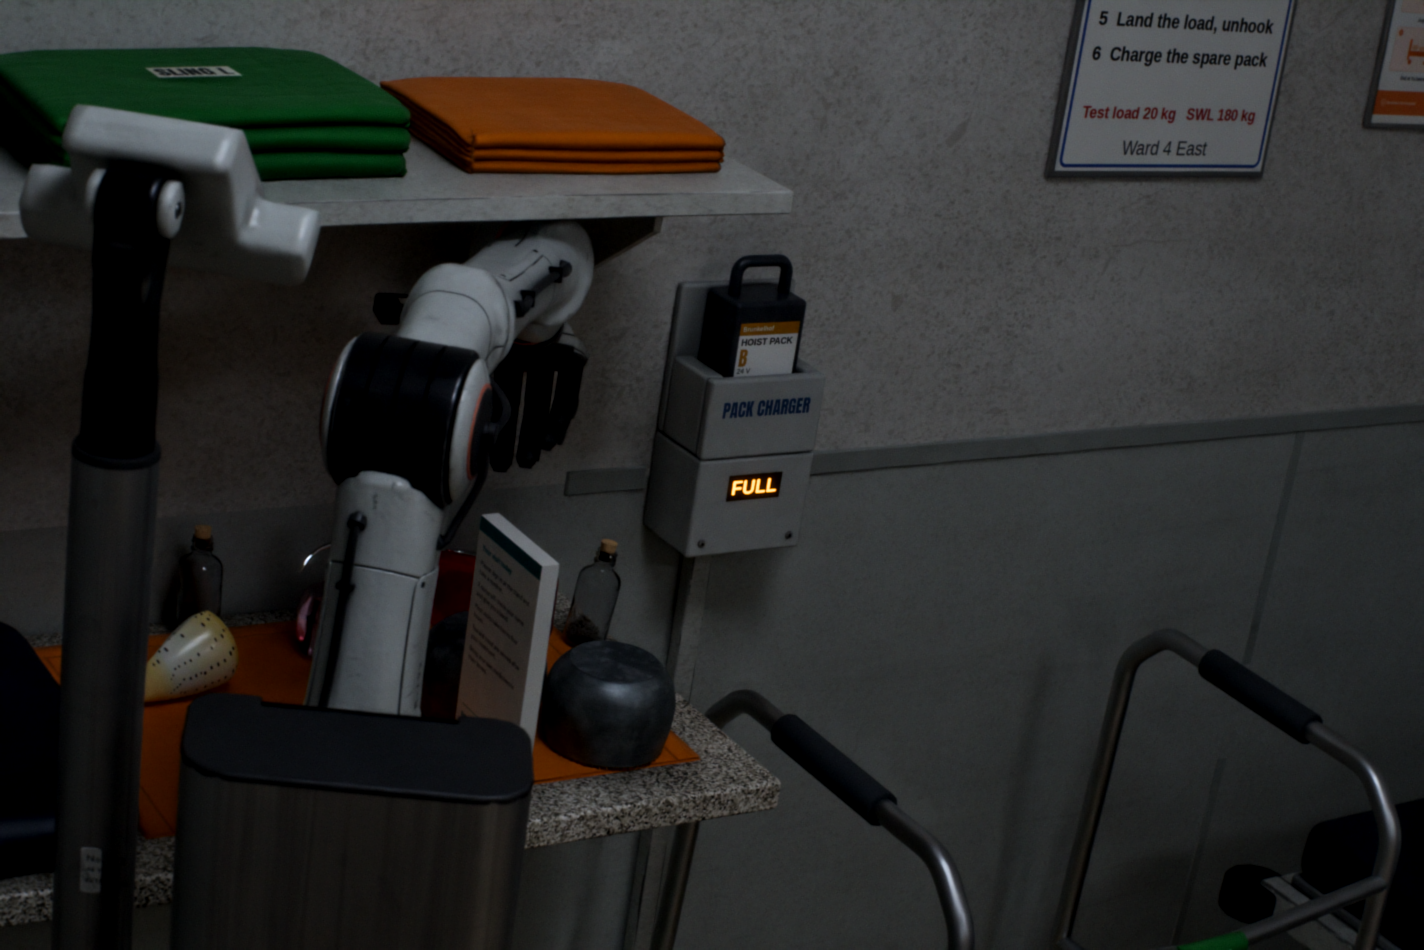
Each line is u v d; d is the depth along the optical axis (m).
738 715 2.507
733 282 2.449
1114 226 2.742
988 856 3.018
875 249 2.585
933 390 2.696
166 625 2.309
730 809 2.187
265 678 2.234
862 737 2.834
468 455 1.666
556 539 2.516
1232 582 3.060
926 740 2.888
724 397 2.445
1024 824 3.029
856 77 2.492
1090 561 2.916
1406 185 2.962
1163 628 3.025
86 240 1.510
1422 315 3.063
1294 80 2.802
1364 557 3.177
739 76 2.422
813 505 2.670
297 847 1.425
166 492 2.273
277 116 1.909
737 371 2.461
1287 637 3.155
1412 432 3.135
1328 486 3.088
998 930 3.079
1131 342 2.820
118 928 1.590
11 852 1.859
